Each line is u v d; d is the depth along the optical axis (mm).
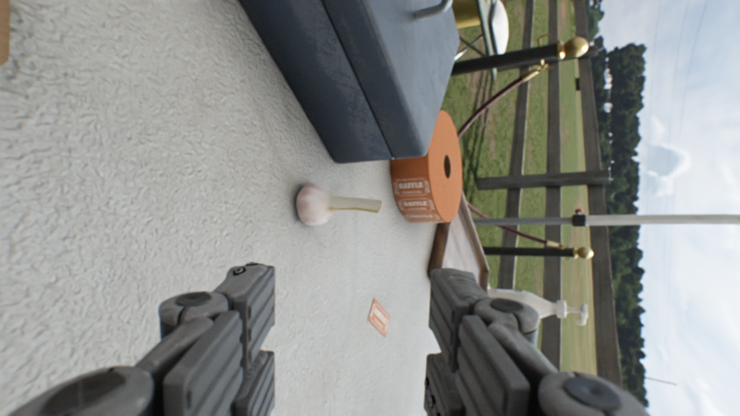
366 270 431
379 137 340
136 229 210
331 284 370
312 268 345
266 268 119
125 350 202
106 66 200
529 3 6598
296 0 267
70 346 182
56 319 178
